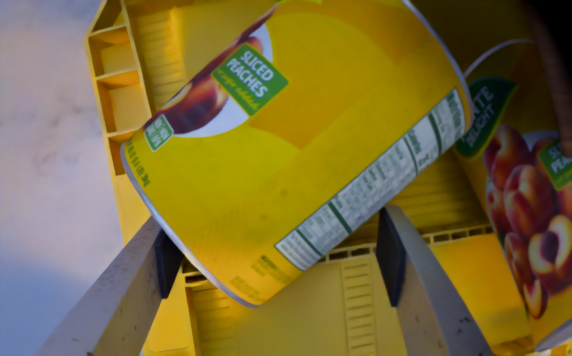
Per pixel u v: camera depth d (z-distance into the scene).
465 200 0.169
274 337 0.208
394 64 0.094
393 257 0.114
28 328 0.245
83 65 0.216
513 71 0.101
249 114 0.116
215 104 0.123
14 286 0.244
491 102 0.112
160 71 0.205
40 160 0.230
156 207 0.133
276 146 0.114
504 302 0.168
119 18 0.204
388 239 0.120
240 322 0.212
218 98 0.122
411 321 0.099
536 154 0.096
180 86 0.204
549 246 0.093
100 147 0.220
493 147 0.115
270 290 0.143
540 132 0.093
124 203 0.198
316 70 0.104
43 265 0.237
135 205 0.197
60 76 0.220
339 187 0.114
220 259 0.130
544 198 0.094
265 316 0.208
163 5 0.193
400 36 0.091
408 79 0.094
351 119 0.104
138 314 0.122
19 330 0.247
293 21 0.109
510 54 0.102
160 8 0.196
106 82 0.198
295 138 0.111
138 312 0.122
